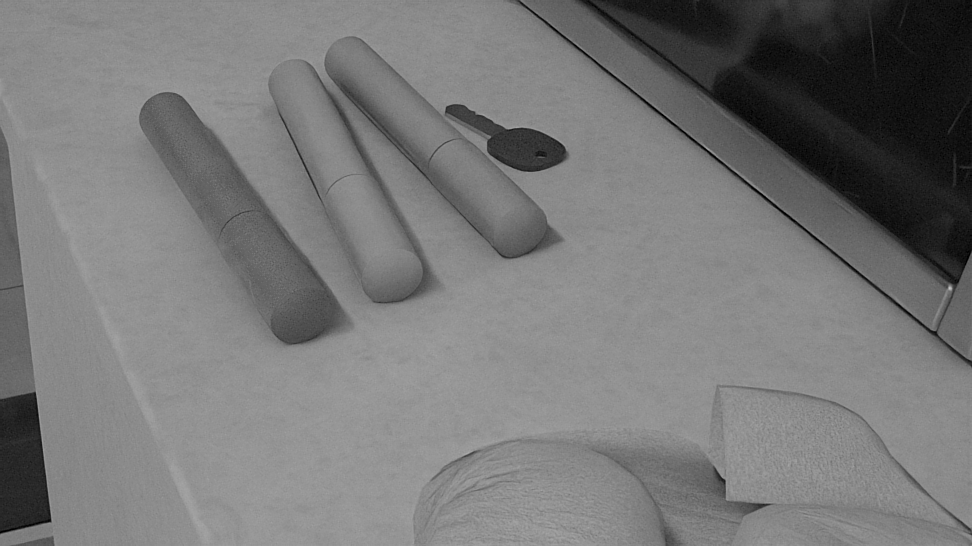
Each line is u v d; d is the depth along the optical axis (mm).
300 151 562
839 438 412
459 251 534
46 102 600
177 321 495
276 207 550
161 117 562
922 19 508
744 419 412
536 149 585
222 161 538
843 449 409
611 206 561
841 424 416
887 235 518
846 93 536
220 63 632
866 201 530
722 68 585
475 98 618
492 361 487
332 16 669
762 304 518
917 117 511
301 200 554
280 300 479
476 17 675
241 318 498
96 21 656
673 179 578
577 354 492
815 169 548
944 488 450
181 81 618
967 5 493
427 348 491
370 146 586
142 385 470
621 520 366
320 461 447
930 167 507
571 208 559
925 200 509
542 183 571
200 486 436
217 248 528
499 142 587
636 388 480
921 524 396
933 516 403
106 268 516
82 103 601
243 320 497
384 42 653
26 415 1566
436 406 469
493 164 545
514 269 527
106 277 512
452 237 540
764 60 567
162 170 565
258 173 567
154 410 461
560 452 386
